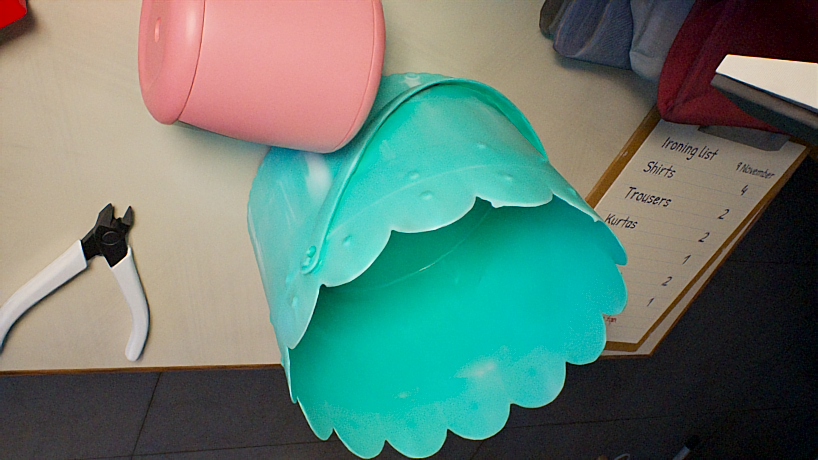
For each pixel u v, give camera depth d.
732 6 0.412
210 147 0.482
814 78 0.122
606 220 0.641
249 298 0.571
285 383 1.887
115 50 0.426
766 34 0.438
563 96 0.550
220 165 0.493
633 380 2.416
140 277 0.527
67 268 0.489
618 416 2.526
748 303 2.358
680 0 0.436
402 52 0.485
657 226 0.668
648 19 0.438
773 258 2.250
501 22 0.496
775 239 2.193
